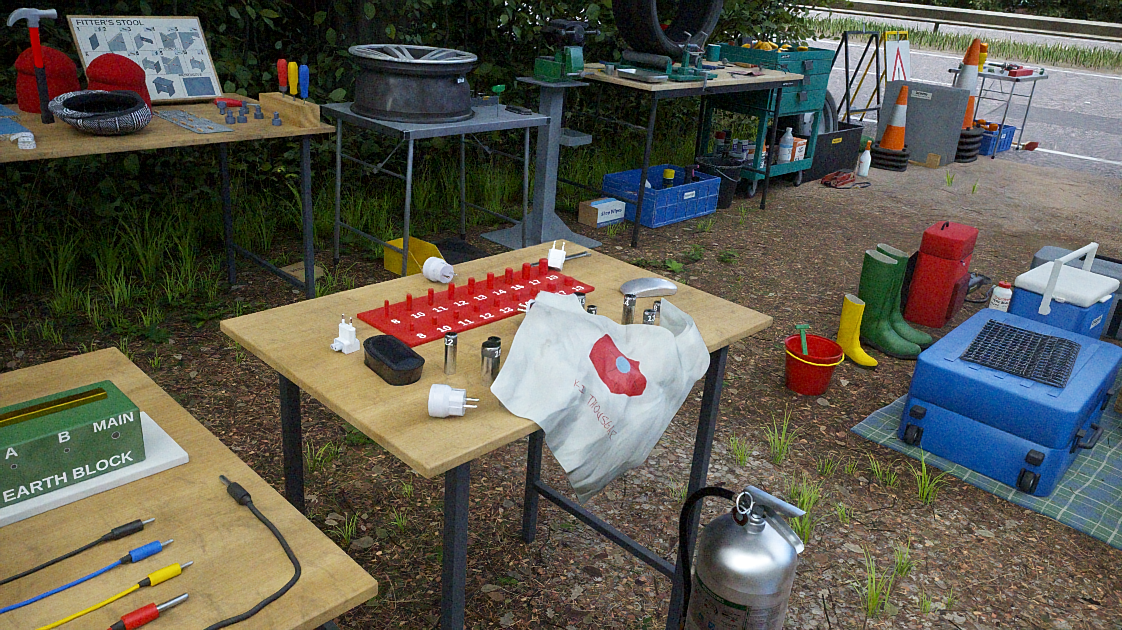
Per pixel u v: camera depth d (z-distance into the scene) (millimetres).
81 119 2412
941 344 2744
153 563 846
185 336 3021
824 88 5626
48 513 904
